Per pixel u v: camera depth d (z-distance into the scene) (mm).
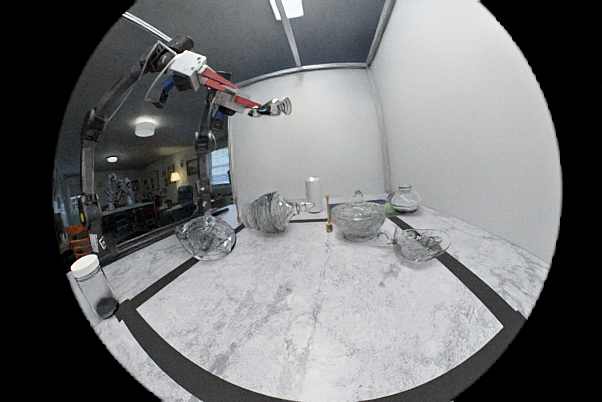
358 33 767
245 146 1048
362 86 884
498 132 128
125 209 1471
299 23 678
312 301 172
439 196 425
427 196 507
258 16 542
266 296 184
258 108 329
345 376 57
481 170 213
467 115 222
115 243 1325
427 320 90
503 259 84
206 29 496
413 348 64
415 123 520
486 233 182
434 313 94
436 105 349
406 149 650
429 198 493
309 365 75
